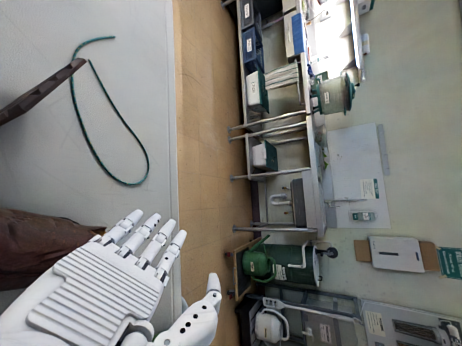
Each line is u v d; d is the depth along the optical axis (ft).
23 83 0.765
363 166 7.114
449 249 5.994
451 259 5.958
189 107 5.681
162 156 1.326
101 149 0.979
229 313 6.396
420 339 6.094
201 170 5.877
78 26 0.958
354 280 6.965
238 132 8.519
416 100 6.625
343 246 7.201
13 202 0.706
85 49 0.970
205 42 6.859
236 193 7.743
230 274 6.707
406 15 6.989
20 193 0.722
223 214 6.718
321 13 8.303
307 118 6.229
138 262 0.616
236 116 8.512
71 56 0.914
